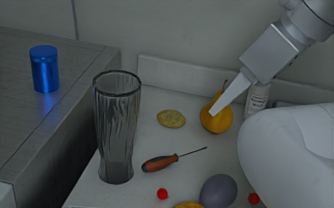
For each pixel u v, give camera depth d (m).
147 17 0.981
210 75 0.999
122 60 1.062
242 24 0.934
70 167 0.833
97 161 0.814
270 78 0.573
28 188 0.667
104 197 0.738
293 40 0.550
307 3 0.525
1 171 0.634
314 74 0.955
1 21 1.089
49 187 0.749
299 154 0.371
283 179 0.379
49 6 1.030
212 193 0.698
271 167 0.399
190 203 0.671
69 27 1.048
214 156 0.852
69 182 0.844
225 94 0.647
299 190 0.357
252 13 0.915
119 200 0.735
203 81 1.012
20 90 0.820
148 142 0.873
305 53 0.934
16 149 0.678
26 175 0.651
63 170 0.799
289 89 0.968
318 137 0.420
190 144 0.878
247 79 0.611
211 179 0.719
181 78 1.023
